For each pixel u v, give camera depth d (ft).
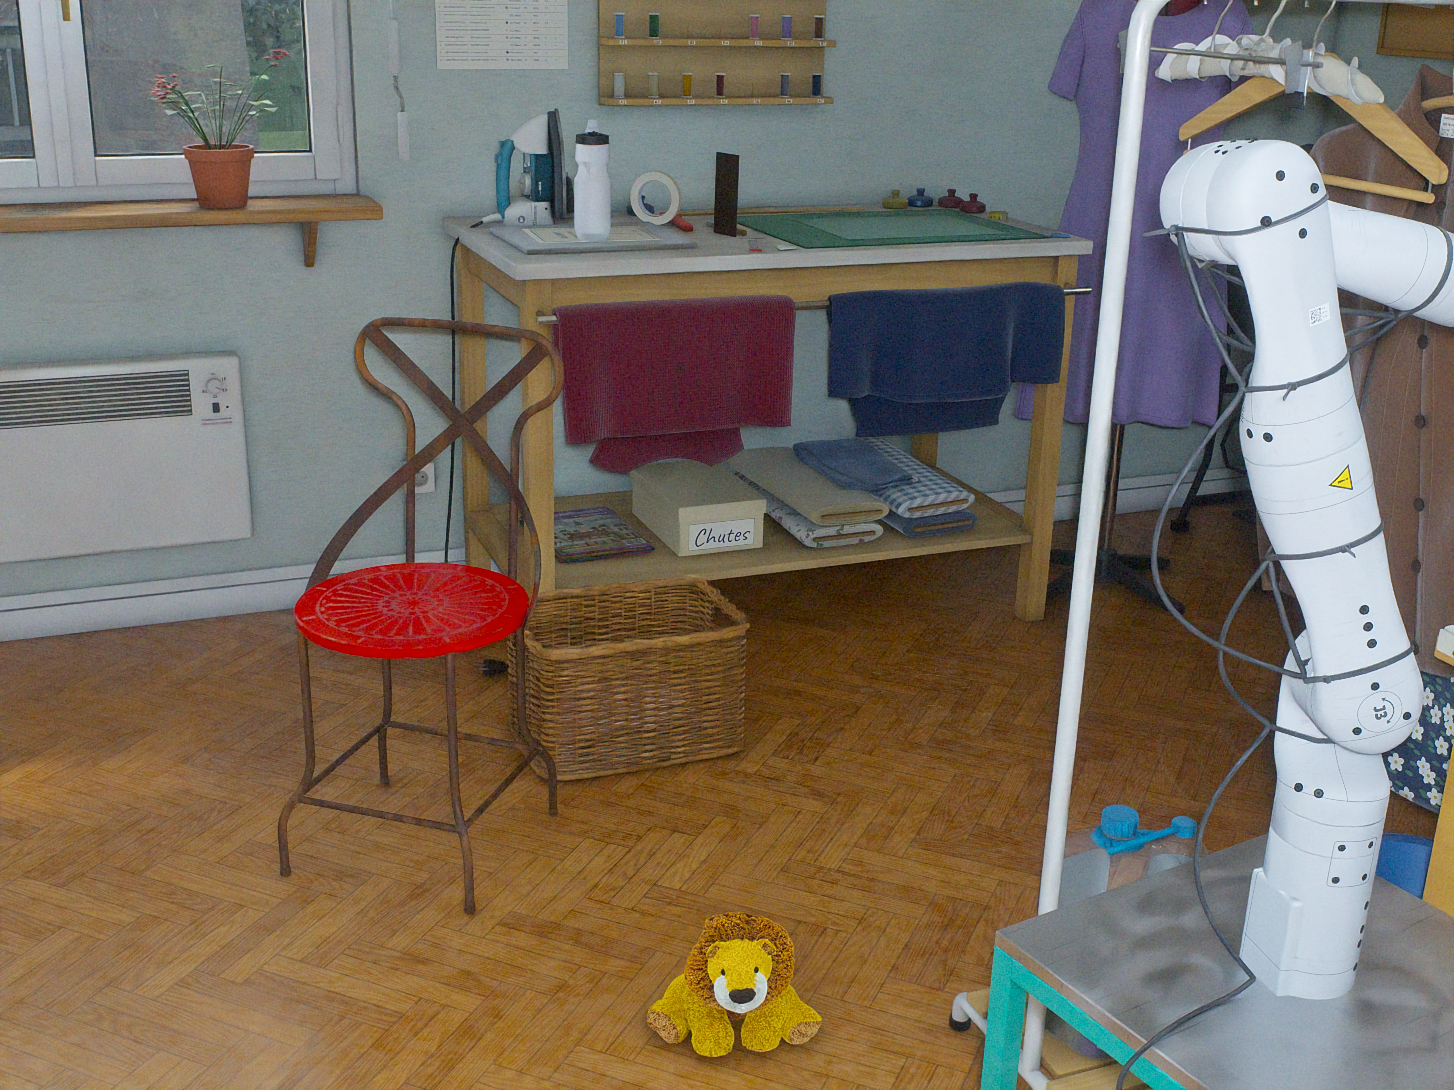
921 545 12.031
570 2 11.790
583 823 9.459
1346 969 4.609
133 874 8.801
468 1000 7.811
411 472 9.144
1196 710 11.123
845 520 11.910
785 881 8.910
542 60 11.845
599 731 9.896
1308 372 3.952
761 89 12.507
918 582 13.339
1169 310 12.174
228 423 11.550
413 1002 7.784
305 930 8.339
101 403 11.172
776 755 10.339
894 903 8.724
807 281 10.982
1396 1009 4.581
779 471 12.594
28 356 11.195
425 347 12.224
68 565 11.759
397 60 11.202
